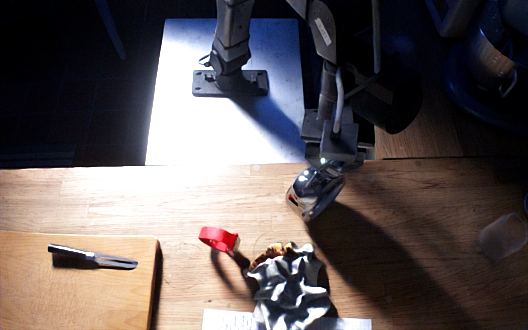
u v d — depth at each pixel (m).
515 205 0.752
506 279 0.682
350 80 0.456
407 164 0.790
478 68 0.766
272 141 0.869
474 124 0.839
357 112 0.452
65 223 0.720
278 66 0.968
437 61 0.919
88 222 0.722
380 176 0.777
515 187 0.770
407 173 0.781
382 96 0.406
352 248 0.709
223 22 0.680
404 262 0.699
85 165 1.785
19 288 0.638
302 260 0.666
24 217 0.722
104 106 1.937
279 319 0.634
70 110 1.923
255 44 0.999
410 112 0.429
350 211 0.742
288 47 0.997
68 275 0.655
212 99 0.918
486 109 0.816
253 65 0.968
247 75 0.940
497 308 0.658
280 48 0.995
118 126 1.884
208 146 0.860
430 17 0.989
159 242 0.703
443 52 0.933
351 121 0.446
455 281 0.683
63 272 0.657
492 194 0.763
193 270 0.686
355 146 0.430
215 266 0.690
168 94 0.922
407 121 0.437
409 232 0.725
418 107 0.432
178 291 0.669
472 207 0.749
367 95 0.424
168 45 0.992
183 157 0.846
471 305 0.663
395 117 0.418
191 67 0.961
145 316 0.629
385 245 0.713
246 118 0.896
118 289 0.647
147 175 0.768
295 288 0.670
